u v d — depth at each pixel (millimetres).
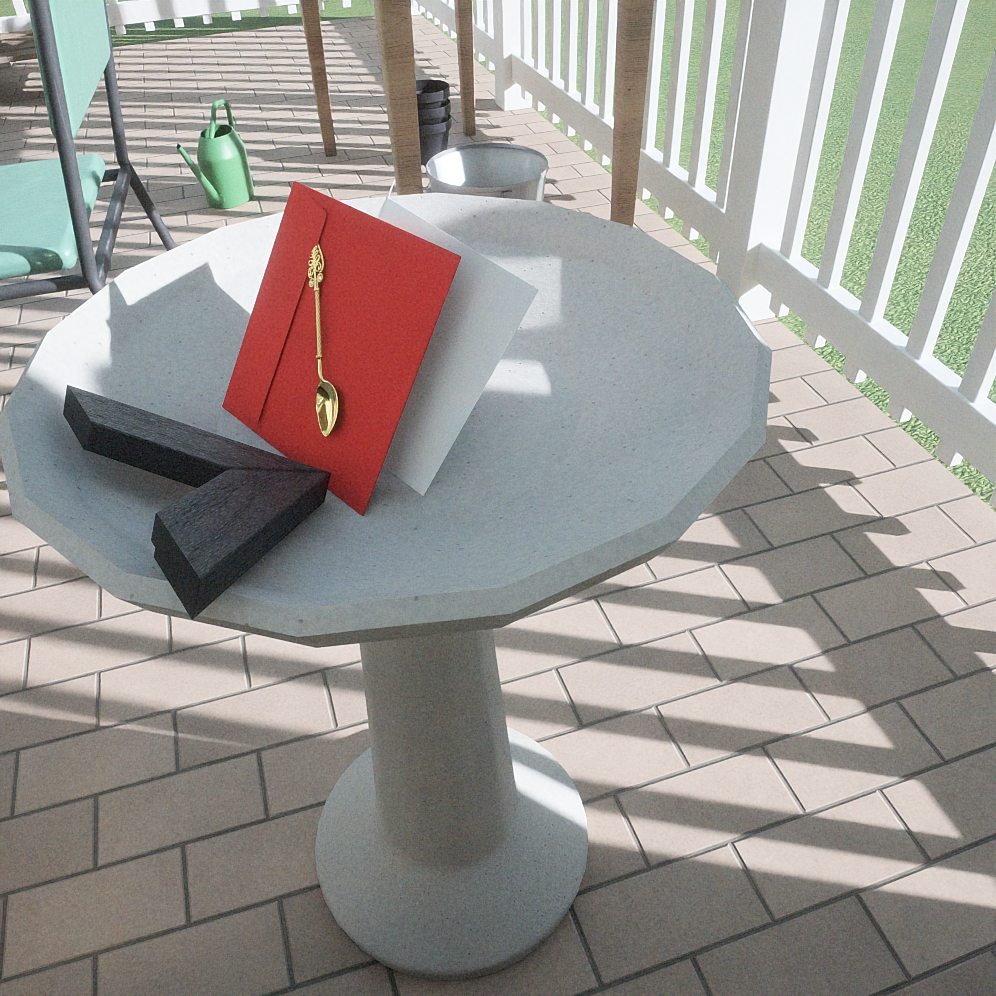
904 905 929
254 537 416
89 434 489
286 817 1033
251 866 988
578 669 1185
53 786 1071
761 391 509
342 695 1165
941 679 1151
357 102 3088
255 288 691
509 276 491
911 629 1217
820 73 1455
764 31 1512
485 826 865
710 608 1259
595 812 1027
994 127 1151
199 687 1181
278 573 452
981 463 1304
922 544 1342
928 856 969
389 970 899
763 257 1736
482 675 740
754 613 1249
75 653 1231
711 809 1024
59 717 1149
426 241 490
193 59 3631
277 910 949
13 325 1955
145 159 2732
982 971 874
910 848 977
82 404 507
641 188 2196
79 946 923
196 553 381
